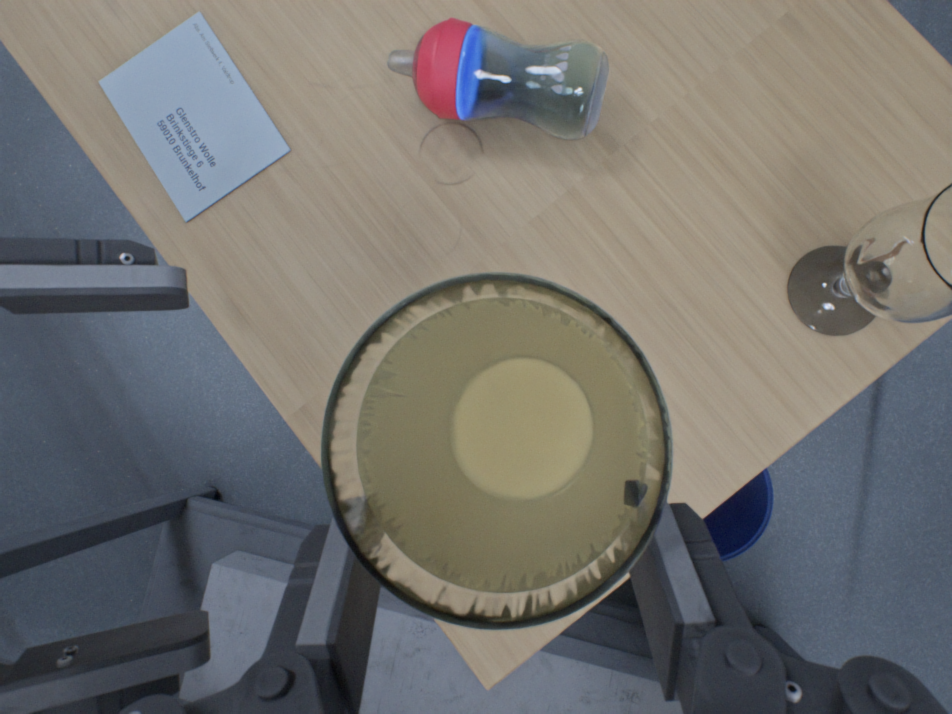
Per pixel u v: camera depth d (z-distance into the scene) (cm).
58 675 11.9
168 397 143.3
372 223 51.5
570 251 50.0
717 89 50.1
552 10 51.8
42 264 12.9
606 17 51.4
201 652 13.1
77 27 55.3
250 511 127.6
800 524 129.8
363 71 52.7
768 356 48.0
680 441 48.0
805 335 47.9
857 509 129.2
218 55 53.7
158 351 144.5
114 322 146.0
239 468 140.6
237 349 51.5
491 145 51.2
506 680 107.8
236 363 142.7
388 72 52.5
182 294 13.8
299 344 51.1
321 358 50.9
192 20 54.2
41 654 12.9
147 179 53.5
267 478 139.8
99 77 54.7
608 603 119.9
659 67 50.7
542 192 50.6
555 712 106.7
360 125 52.3
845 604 127.8
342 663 10.2
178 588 124.1
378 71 52.6
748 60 50.1
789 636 128.1
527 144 51.0
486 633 47.9
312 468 139.2
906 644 126.2
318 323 51.1
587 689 106.6
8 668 12.7
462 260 50.6
